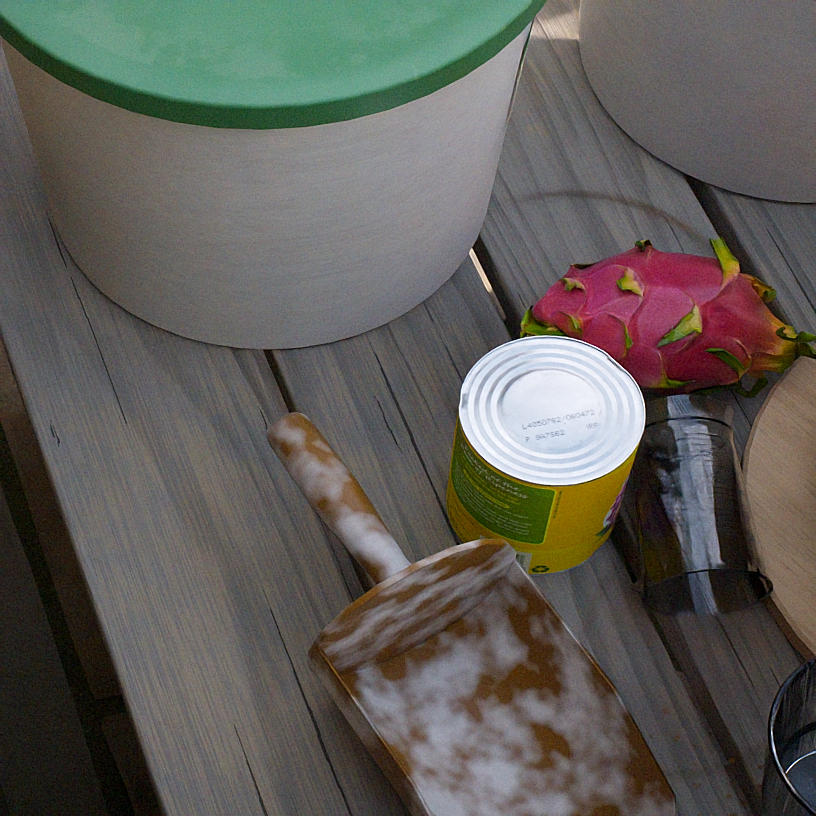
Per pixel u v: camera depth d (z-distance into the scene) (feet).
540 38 3.784
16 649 4.683
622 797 2.960
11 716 4.596
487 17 2.802
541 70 3.744
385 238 3.171
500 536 3.119
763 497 3.213
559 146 3.651
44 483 4.907
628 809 2.953
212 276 3.213
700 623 3.158
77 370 3.425
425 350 3.433
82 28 2.815
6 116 3.714
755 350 3.255
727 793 3.016
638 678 3.114
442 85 2.798
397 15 2.816
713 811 3.002
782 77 3.252
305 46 2.790
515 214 3.574
